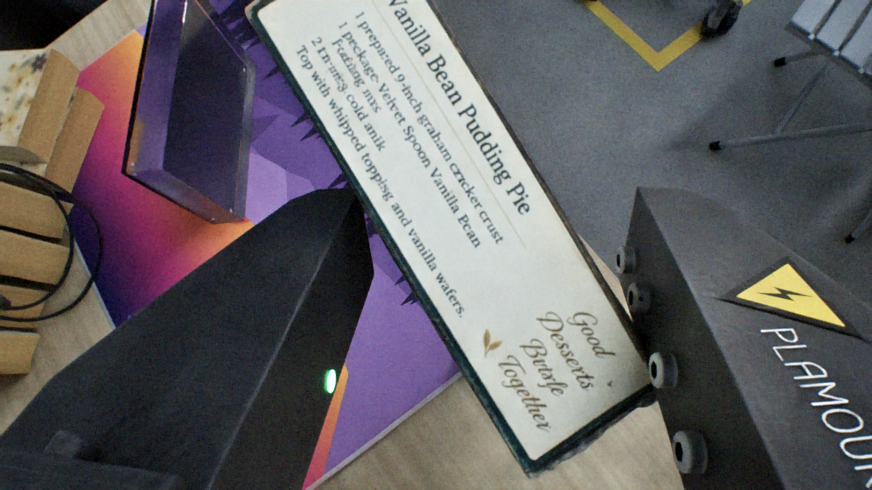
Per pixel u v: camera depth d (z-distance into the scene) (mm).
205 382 61
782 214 1280
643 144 1377
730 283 69
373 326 412
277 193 456
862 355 56
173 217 461
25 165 451
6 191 402
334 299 89
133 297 443
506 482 371
